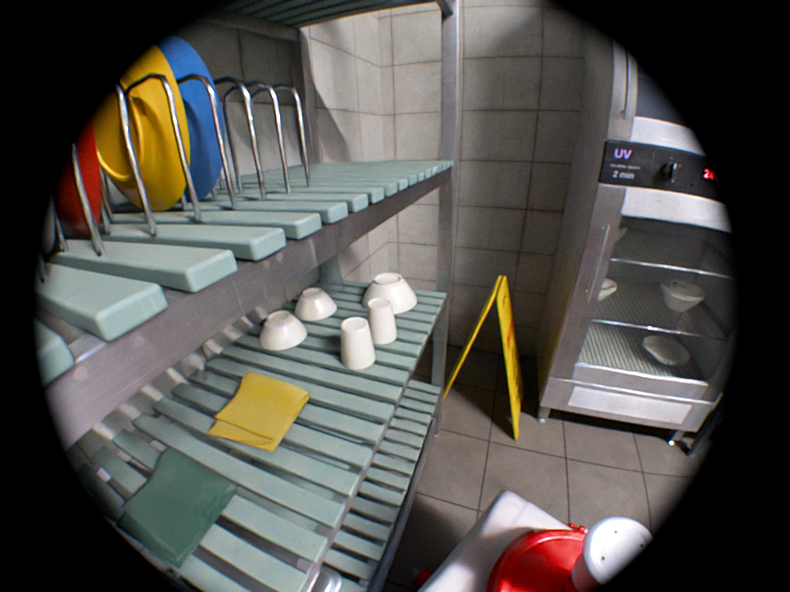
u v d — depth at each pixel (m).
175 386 0.603
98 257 0.177
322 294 0.812
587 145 0.908
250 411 0.498
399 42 1.158
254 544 0.566
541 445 1.175
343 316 0.804
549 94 1.069
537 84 1.067
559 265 1.212
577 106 1.053
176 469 0.383
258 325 0.818
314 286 0.976
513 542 0.447
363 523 0.692
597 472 1.044
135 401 0.522
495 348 1.699
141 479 0.403
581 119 1.014
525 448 1.170
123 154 0.260
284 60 0.731
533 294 1.476
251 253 0.184
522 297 1.504
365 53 1.102
